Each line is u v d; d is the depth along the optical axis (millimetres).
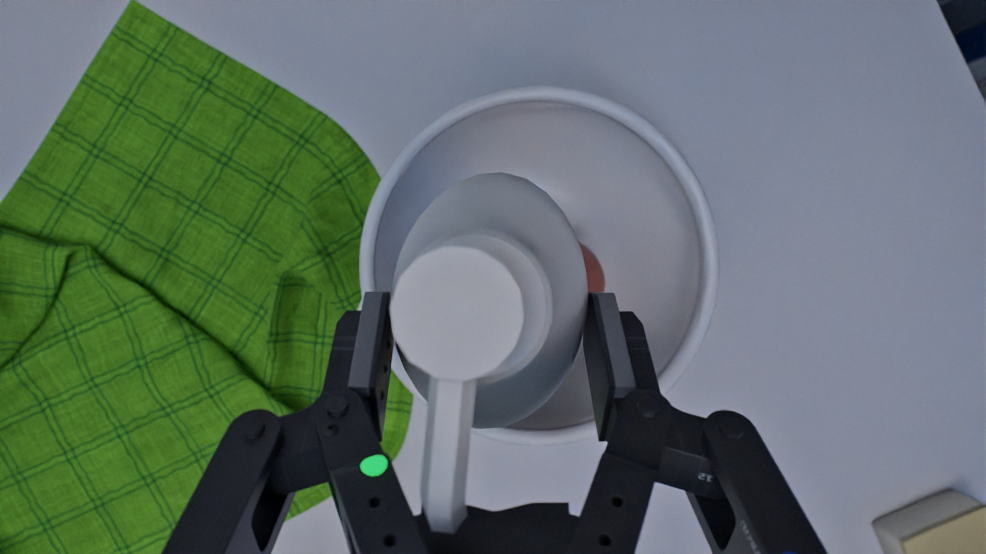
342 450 155
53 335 573
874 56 590
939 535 551
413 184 495
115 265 579
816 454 594
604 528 137
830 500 595
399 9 581
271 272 581
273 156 580
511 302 124
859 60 589
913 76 591
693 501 171
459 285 124
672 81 587
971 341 595
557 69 585
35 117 577
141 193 578
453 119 424
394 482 144
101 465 581
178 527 141
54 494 581
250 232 581
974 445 597
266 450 155
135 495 582
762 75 588
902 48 590
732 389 592
